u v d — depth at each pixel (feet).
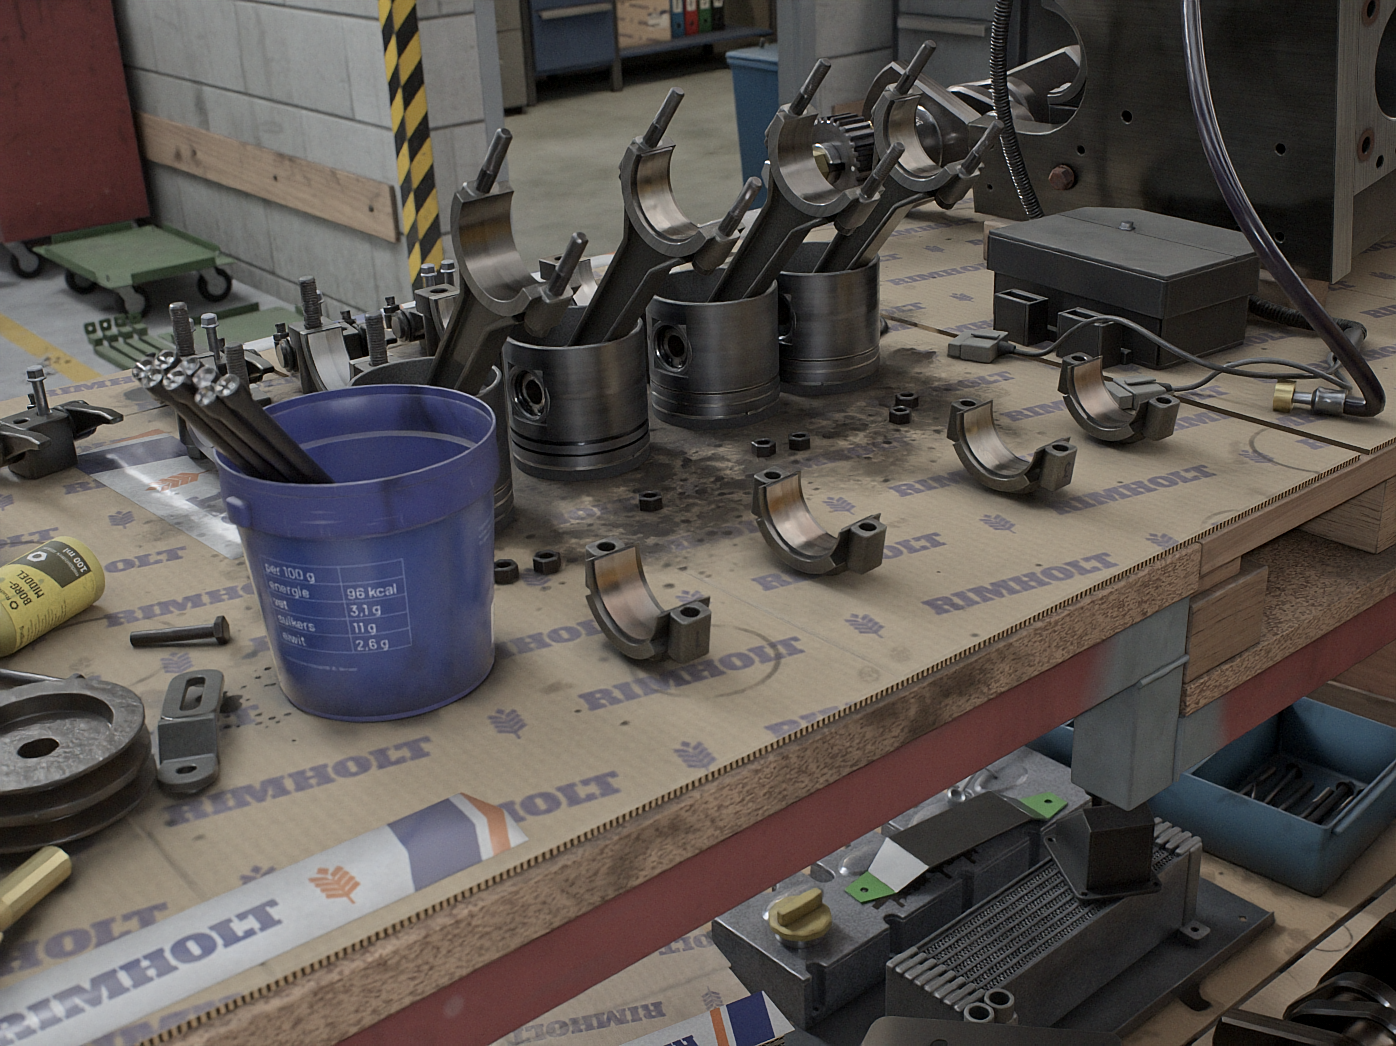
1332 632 3.520
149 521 3.297
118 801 2.303
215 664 2.741
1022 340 4.075
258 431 2.267
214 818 2.324
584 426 3.344
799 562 2.934
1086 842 5.297
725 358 3.563
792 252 3.468
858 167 4.881
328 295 14.403
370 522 2.366
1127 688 3.093
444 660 2.542
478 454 2.458
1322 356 3.915
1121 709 3.121
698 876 2.424
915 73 3.424
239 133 14.841
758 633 2.760
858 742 2.553
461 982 2.179
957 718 2.727
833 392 3.804
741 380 3.595
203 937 2.080
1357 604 3.535
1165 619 3.061
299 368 3.705
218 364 3.834
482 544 2.543
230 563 3.104
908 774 2.685
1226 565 3.185
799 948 5.390
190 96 15.447
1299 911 5.792
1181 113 4.154
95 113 16.092
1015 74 5.474
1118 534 3.056
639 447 3.442
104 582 2.926
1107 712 3.152
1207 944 5.641
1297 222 4.047
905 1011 5.085
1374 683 7.397
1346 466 3.344
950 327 4.239
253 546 2.460
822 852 2.599
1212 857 6.098
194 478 3.503
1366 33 3.813
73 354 13.972
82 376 13.417
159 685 2.683
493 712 2.560
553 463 3.384
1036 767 6.308
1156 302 3.793
